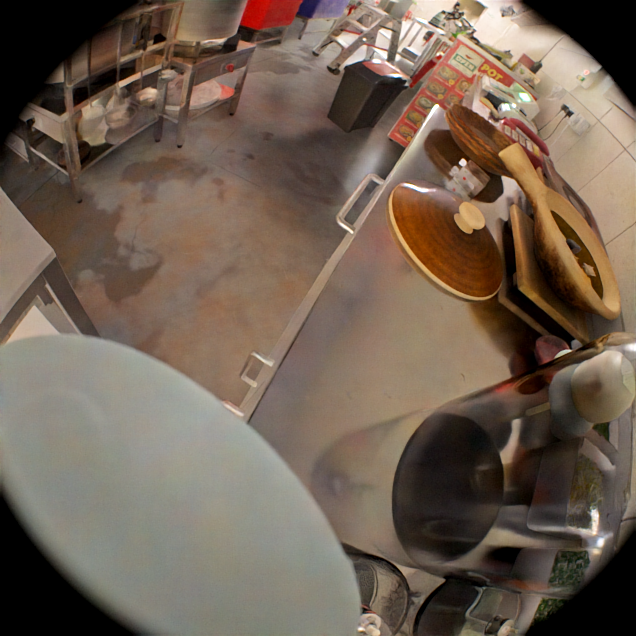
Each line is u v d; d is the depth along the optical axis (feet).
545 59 4.990
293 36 8.718
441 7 21.240
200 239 4.109
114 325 3.245
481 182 1.446
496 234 1.458
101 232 3.575
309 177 5.347
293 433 0.742
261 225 4.560
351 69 5.158
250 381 2.192
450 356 1.014
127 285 3.483
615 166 1.912
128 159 4.167
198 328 3.645
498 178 1.811
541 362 1.120
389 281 1.041
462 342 1.059
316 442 0.752
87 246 3.425
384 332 0.954
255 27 6.284
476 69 4.628
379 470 0.777
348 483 0.735
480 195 1.571
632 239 1.545
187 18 2.767
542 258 1.264
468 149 1.664
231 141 5.087
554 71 4.161
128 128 3.737
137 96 3.042
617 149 1.913
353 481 0.742
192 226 4.140
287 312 4.160
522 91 3.807
